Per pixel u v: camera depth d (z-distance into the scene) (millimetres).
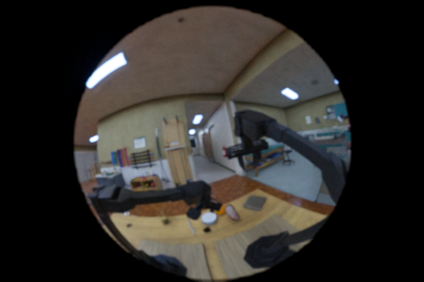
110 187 95
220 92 2889
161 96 2289
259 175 2456
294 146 104
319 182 793
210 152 5815
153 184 1876
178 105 2518
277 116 3935
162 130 2357
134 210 1109
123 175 1821
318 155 61
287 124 4282
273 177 2036
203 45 897
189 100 2624
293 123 3865
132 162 1997
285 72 1194
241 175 2773
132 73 915
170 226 377
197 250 195
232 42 840
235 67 1616
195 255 160
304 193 877
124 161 1891
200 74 1780
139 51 517
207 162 6013
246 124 178
